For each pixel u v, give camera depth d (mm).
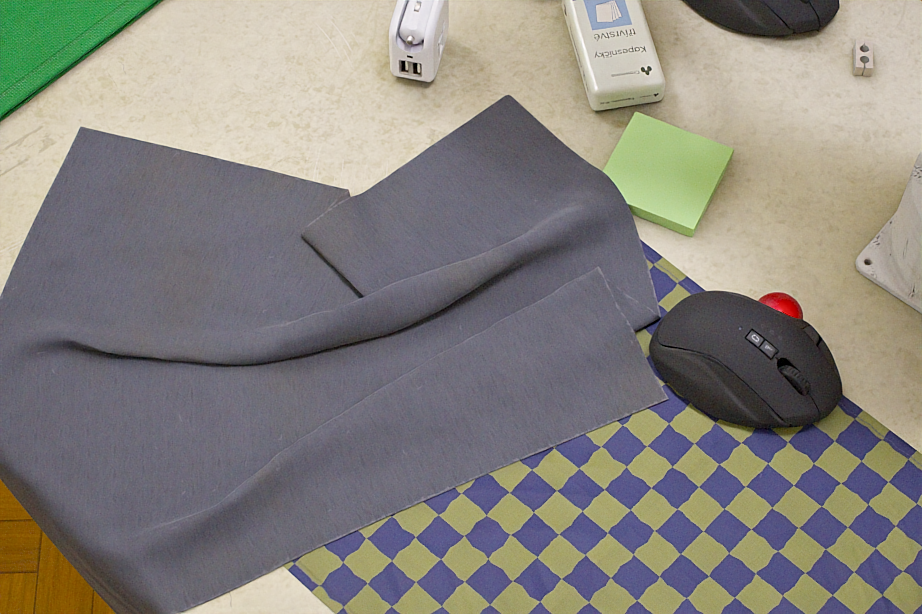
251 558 1132
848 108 1314
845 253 1250
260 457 1168
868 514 1148
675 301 1229
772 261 1247
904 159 1291
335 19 1356
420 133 1302
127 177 1281
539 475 1162
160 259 1246
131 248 1250
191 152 1292
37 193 1275
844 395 1193
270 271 1240
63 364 1203
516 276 1237
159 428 1179
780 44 1344
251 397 1191
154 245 1252
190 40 1346
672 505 1151
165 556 1126
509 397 1186
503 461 1166
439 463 1165
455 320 1220
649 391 1192
